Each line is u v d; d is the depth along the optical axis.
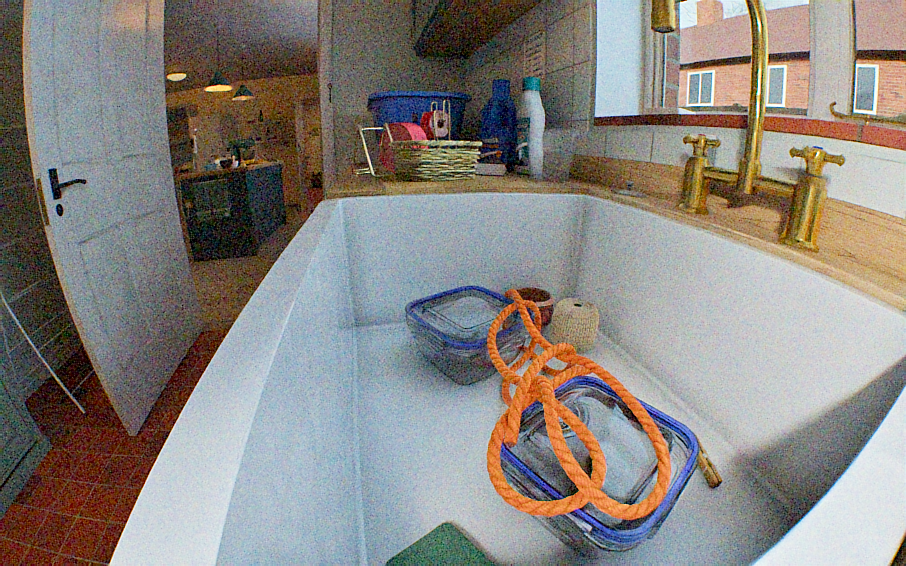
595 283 0.588
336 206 0.469
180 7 2.015
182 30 2.488
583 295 0.628
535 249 0.617
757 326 0.286
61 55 0.627
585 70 0.729
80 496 0.725
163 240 1.475
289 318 0.159
